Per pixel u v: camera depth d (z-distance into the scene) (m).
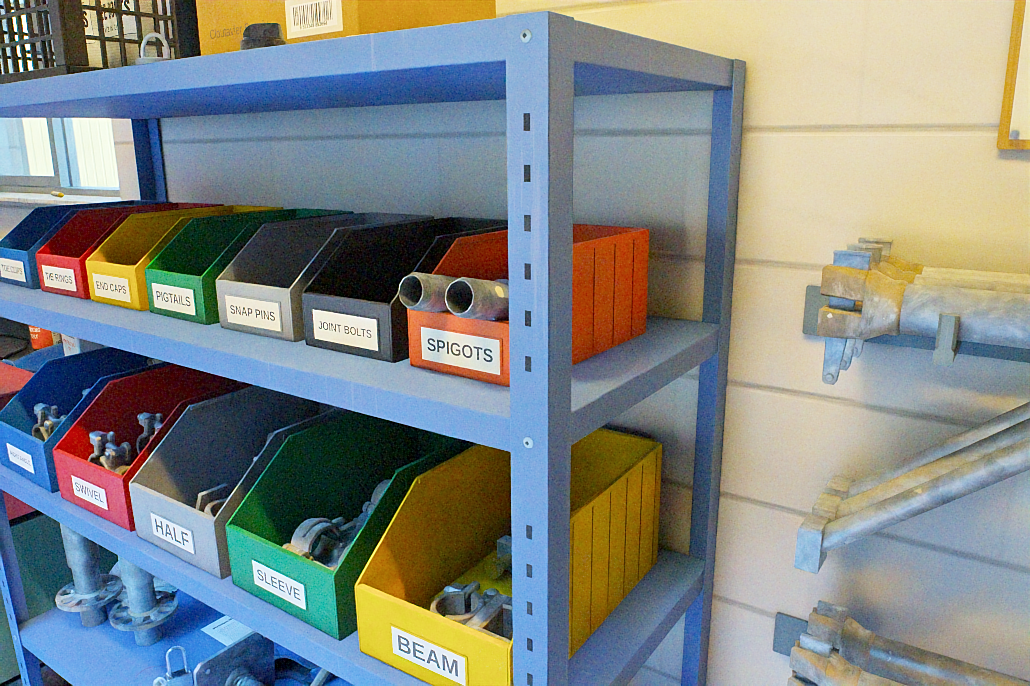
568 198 0.604
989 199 0.791
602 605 0.922
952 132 0.797
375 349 0.824
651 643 0.912
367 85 0.802
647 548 1.025
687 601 1.002
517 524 0.669
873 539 0.937
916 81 0.806
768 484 1.001
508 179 0.597
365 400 0.752
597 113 1.025
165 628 1.508
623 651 0.877
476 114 1.135
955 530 0.881
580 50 0.597
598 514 0.876
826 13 0.841
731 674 1.094
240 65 0.751
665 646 1.149
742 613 1.063
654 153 0.991
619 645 0.887
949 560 0.891
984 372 0.829
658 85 0.842
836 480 0.909
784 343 0.949
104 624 1.519
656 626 0.922
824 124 0.868
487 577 1.024
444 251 0.861
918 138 0.817
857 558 0.954
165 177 1.622
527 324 0.616
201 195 1.562
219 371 0.885
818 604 0.940
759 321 0.961
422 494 0.934
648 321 0.998
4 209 2.100
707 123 0.944
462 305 0.715
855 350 0.857
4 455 1.381
